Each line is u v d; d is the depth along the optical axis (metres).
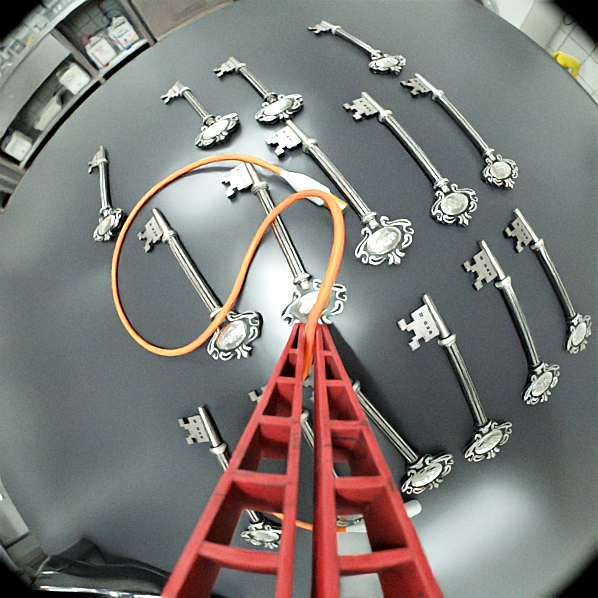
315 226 0.138
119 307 0.147
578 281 0.111
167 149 0.158
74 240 0.165
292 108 0.139
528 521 0.097
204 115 0.147
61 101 1.031
